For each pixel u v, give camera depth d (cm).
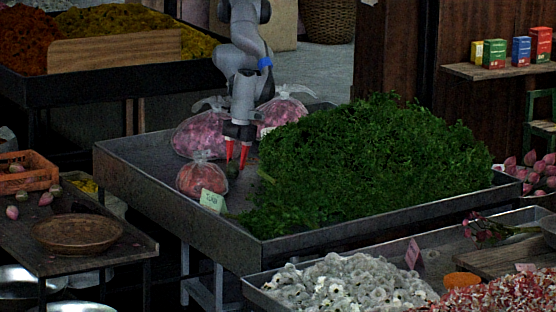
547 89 632.8
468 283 442.9
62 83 602.8
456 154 499.1
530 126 627.9
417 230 618.6
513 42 600.9
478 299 380.8
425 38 588.9
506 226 495.2
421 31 590.5
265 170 518.6
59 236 516.7
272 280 443.7
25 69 611.2
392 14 581.7
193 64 634.5
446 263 465.4
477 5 604.5
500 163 635.1
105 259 497.2
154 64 622.7
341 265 430.1
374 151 491.7
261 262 454.2
